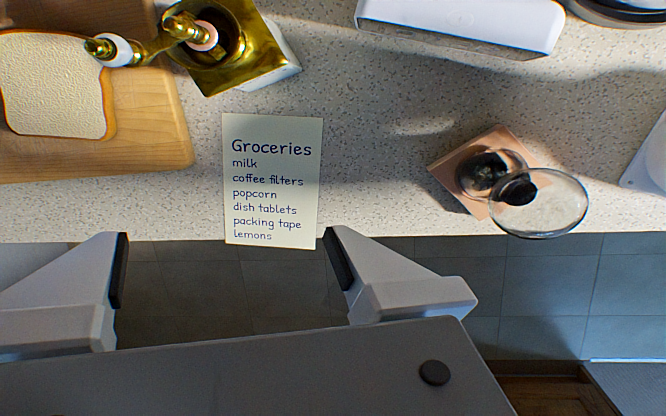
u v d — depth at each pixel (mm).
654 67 348
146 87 368
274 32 331
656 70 349
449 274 1449
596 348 1527
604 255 1378
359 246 124
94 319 83
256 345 79
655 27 328
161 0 356
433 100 373
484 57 356
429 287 109
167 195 430
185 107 392
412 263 121
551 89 362
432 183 404
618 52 346
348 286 118
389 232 428
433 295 107
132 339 1678
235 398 70
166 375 71
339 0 346
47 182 434
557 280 1428
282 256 1470
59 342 78
